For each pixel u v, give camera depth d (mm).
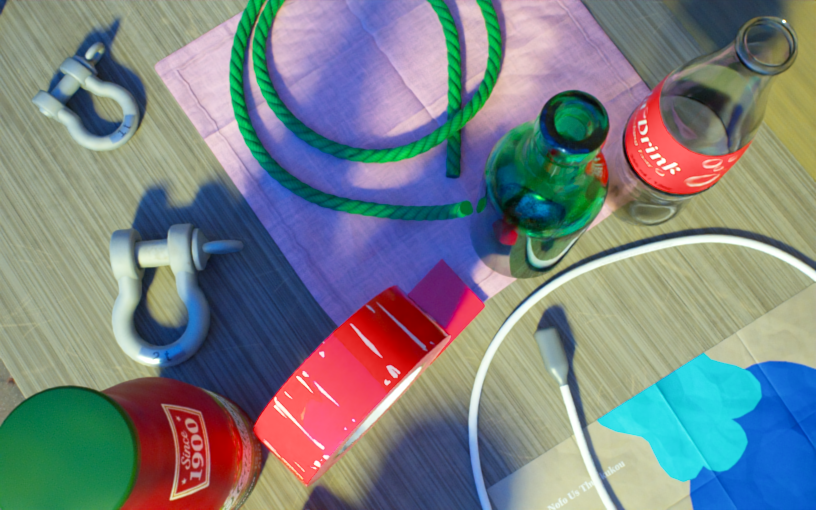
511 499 519
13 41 581
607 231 555
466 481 521
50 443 321
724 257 552
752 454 525
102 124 569
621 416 530
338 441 423
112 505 318
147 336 539
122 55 579
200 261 526
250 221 555
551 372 525
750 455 525
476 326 541
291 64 578
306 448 431
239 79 566
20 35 582
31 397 327
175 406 394
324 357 425
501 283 546
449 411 530
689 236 550
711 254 552
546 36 582
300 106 571
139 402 369
